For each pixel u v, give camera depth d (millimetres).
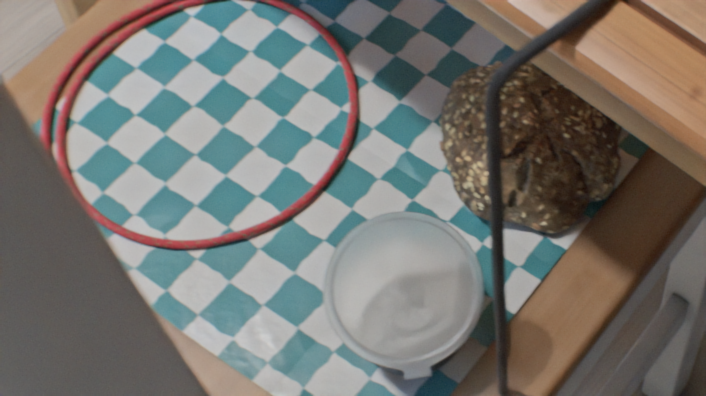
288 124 732
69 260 217
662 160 716
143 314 249
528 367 650
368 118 732
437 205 701
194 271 681
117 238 694
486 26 508
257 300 672
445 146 705
